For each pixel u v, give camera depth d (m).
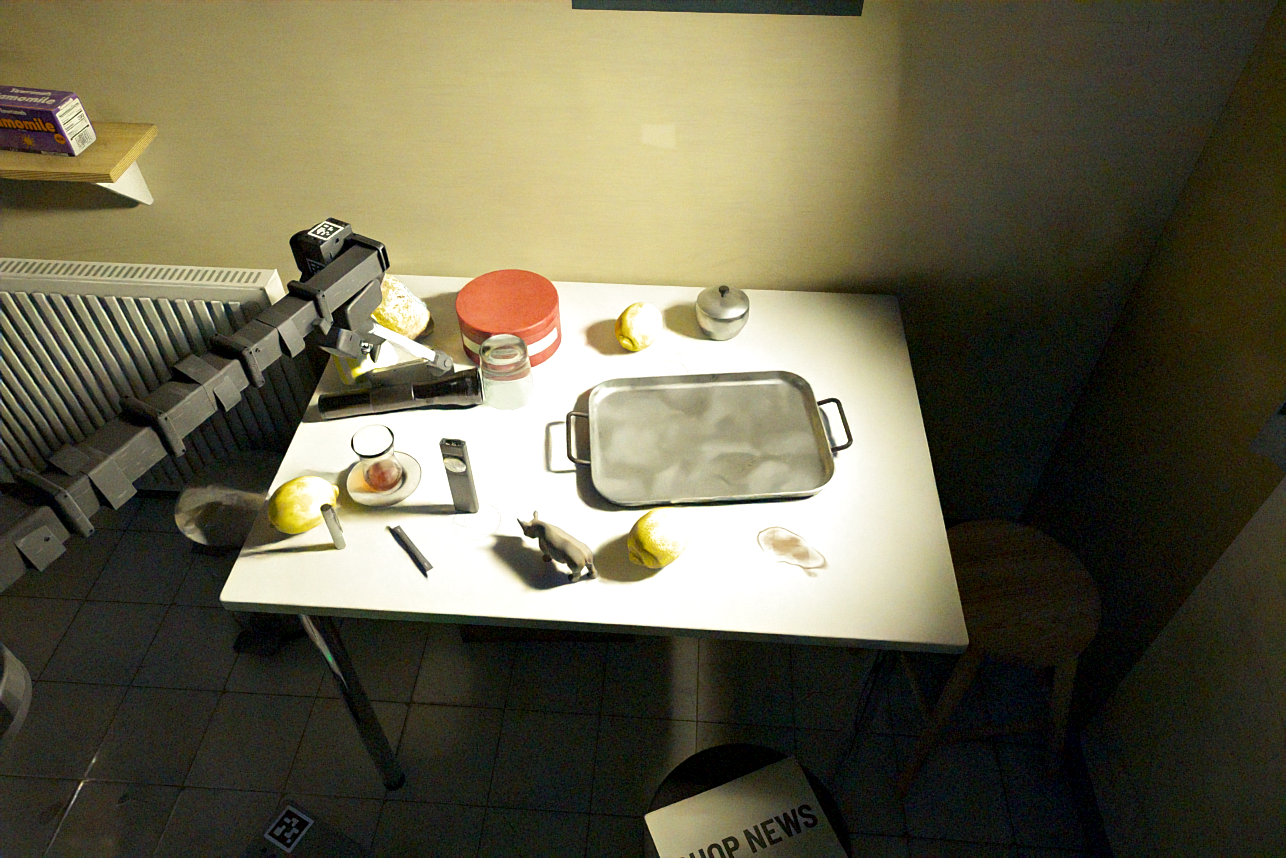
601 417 1.415
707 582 1.204
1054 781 1.764
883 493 1.310
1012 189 1.480
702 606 1.178
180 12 1.366
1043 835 1.693
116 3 1.363
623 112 1.429
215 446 1.933
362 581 1.206
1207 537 1.344
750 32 1.326
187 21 1.375
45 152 1.427
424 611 1.174
